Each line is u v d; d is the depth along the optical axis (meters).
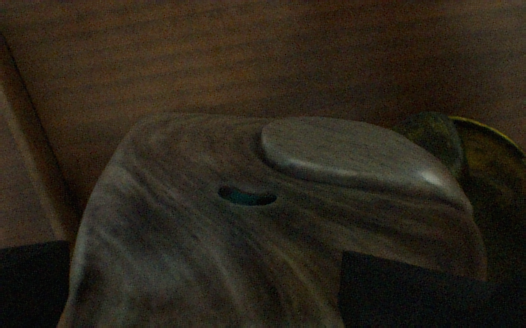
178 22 0.334
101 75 0.349
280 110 0.338
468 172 0.274
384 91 0.327
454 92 0.321
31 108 0.354
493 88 0.318
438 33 0.314
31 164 0.348
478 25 0.310
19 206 0.375
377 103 0.329
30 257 0.128
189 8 0.331
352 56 0.324
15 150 0.365
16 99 0.345
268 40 0.329
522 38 0.309
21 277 0.125
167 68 0.342
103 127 0.358
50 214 0.355
